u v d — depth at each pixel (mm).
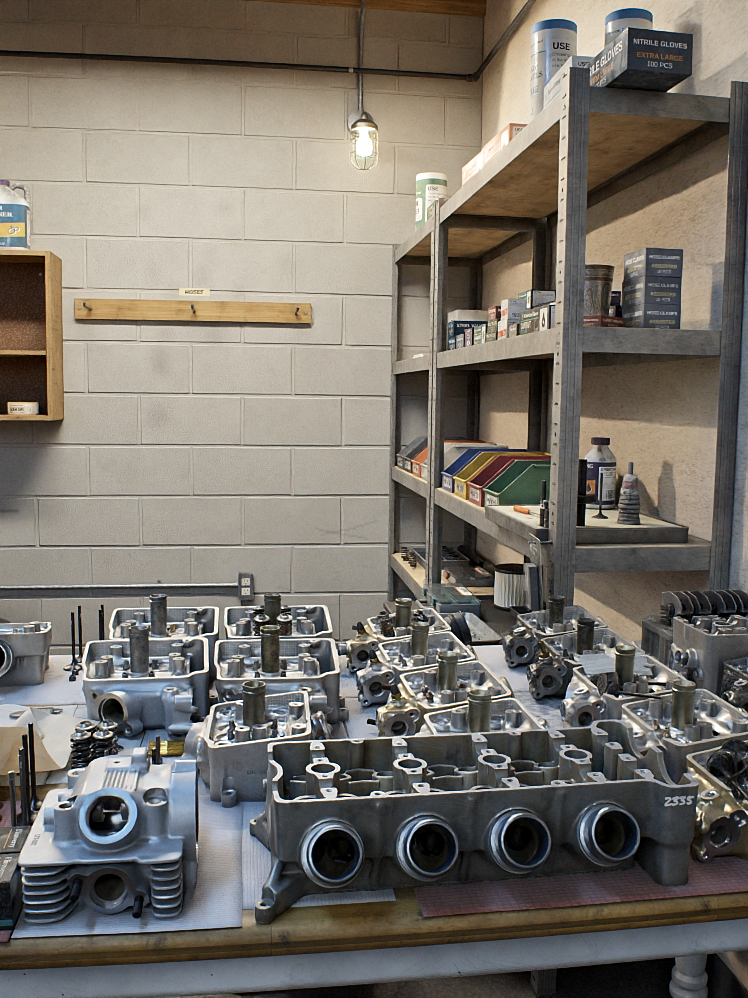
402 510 3904
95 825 896
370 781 935
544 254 2956
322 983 926
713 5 1879
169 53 3572
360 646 1565
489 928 838
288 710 1211
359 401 3828
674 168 2072
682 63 1621
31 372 3625
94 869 813
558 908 852
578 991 1914
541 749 1018
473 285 3819
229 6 3584
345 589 3907
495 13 3554
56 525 3710
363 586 3917
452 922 835
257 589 3854
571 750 960
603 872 913
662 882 886
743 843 931
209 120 3621
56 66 3518
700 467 1967
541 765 991
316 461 3830
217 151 3640
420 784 871
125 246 3630
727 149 1838
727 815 923
